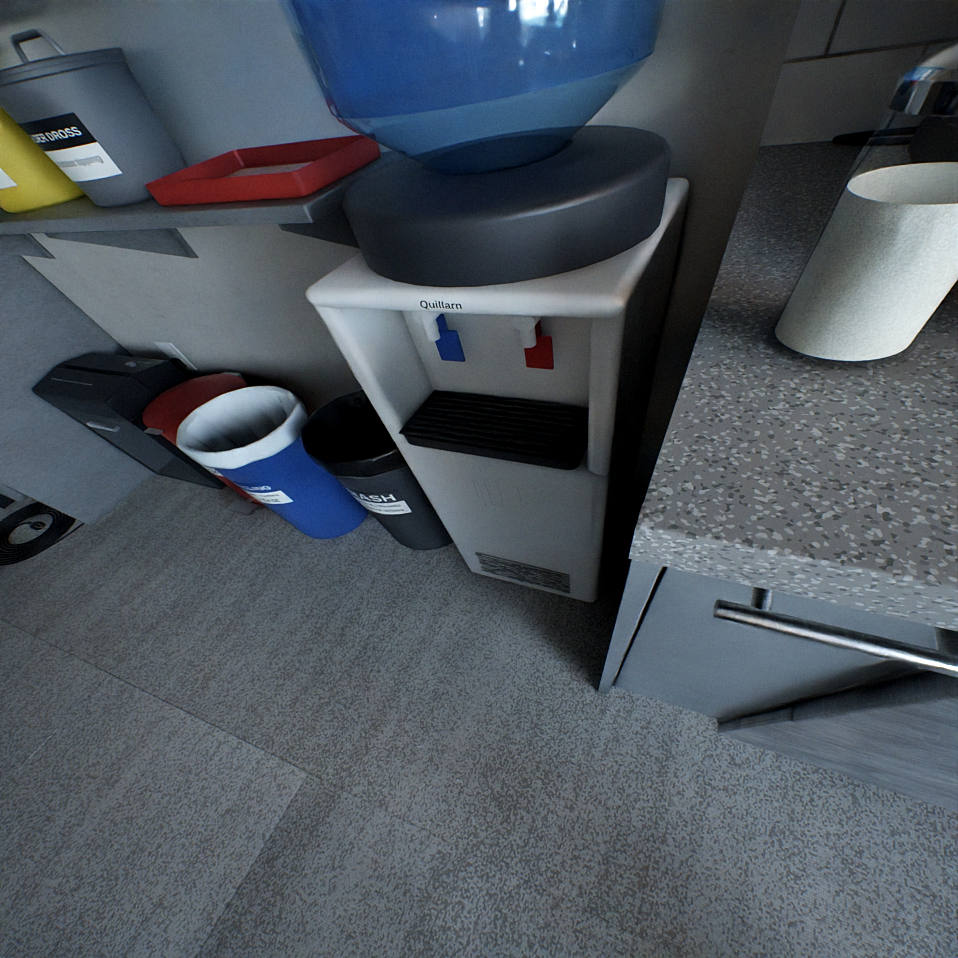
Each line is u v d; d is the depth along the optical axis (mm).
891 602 171
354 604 1139
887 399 212
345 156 556
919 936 637
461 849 779
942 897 659
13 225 715
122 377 1167
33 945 779
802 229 342
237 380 1198
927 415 202
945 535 163
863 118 448
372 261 432
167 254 921
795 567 172
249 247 885
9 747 1024
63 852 867
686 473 200
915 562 158
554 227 350
